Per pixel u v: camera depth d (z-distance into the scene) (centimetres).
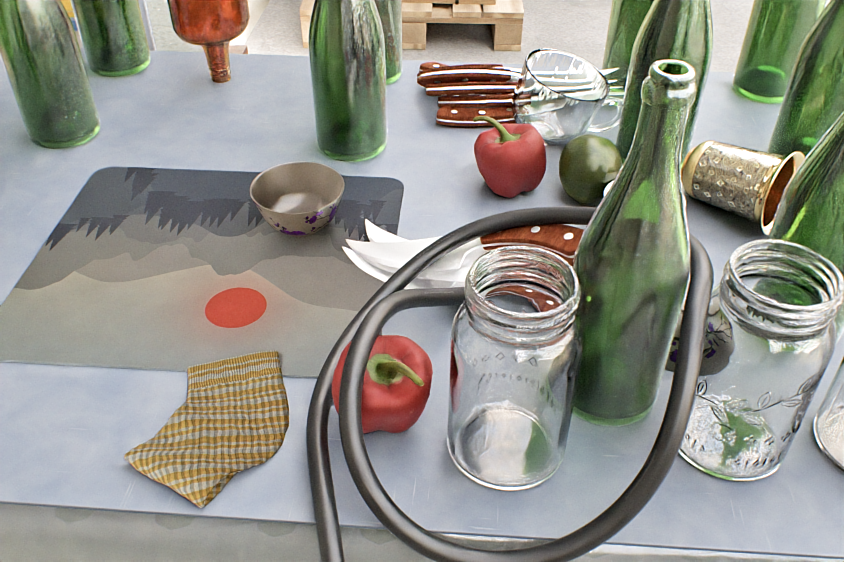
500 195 92.7
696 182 89.6
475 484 63.6
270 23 317.4
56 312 77.9
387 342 65.6
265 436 66.3
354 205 91.7
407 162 99.2
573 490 63.2
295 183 89.8
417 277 79.5
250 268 83.1
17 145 101.6
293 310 78.3
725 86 115.0
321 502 60.0
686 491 63.2
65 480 63.6
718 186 87.7
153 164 98.5
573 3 334.8
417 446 66.4
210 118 107.1
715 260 85.0
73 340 75.0
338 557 58.4
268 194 88.2
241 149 101.2
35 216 90.2
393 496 62.7
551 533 60.3
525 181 91.0
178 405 69.5
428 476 64.1
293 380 71.8
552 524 60.9
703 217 90.9
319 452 62.6
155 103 110.1
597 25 318.0
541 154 90.2
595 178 88.3
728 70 289.0
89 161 98.9
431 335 76.2
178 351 74.0
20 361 73.0
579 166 88.4
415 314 78.4
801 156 86.1
